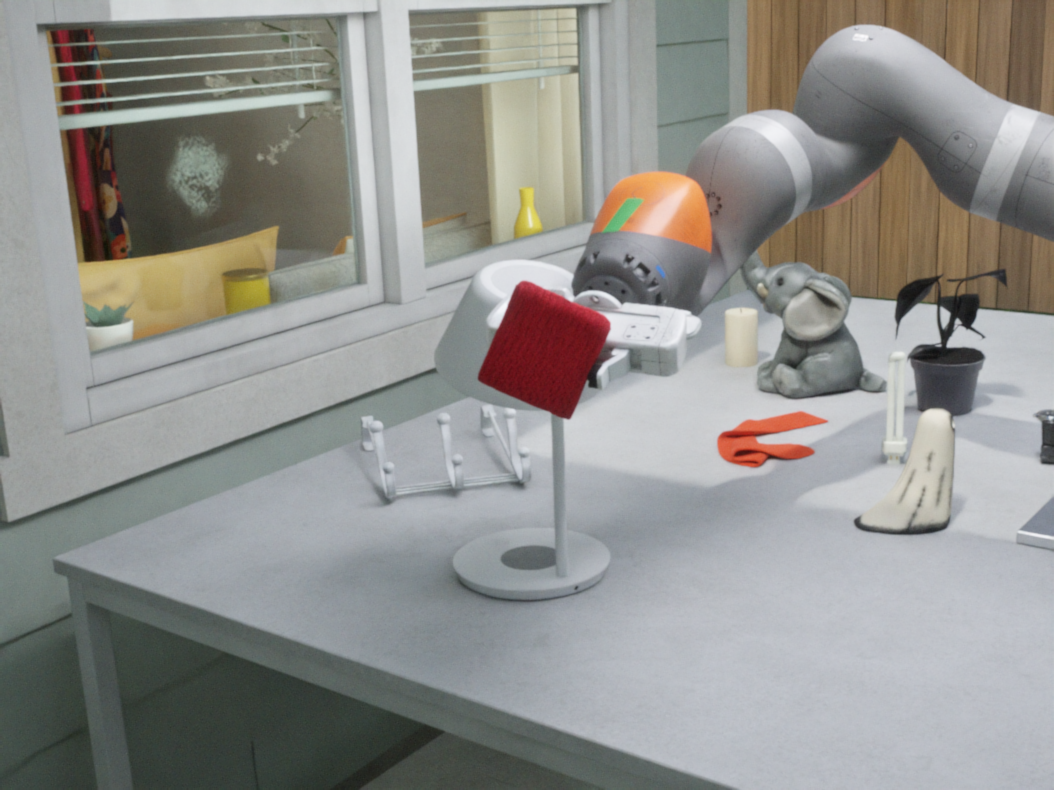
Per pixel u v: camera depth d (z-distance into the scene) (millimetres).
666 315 1315
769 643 1413
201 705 2155
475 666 1392
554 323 1253
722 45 3290
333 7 2212
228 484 2143
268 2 2097
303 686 2342
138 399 1977
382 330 2398
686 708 1290
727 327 2489
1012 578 1544
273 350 2187
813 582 1557
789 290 2260
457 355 1498
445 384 2566
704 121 3265
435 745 2332
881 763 1183
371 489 1932
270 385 2170
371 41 2324
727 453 2006
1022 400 2213
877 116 1613
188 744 2141
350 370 2321
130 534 1801
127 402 1962
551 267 1547
